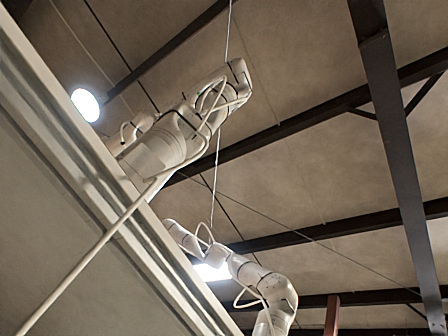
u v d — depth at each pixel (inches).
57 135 14.87
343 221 150.91
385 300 172.53
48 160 15.18
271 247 169.24
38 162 15.03
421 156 116.16
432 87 99.85
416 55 95.72
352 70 103.49
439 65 89.24
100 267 23.54
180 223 190.53
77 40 126.10
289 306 35.56
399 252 152.40
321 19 95.82
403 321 190.23
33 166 18.27
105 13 114.94
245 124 129.90
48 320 37.27
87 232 20.91
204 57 115.45
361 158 124.05
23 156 17.98
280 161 137.09
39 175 18.64
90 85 140.22
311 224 159.10
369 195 135.42
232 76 35.80
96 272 24.33
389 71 83.84
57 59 135.31
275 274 36.82
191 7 105.44
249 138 134.84
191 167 152.49
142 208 17.59
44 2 119.85
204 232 189.83
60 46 130.44
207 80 36.57
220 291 234.74
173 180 156.18
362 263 165.94
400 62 98.24
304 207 151.52
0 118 13.93
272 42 104.63
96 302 28.28
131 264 18.28
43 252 25.43
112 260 22.18
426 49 93.86
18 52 13.33
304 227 162.28
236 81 35.98
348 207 143.71
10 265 29.99
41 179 18.83
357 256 163.33
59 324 36.73
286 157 134.80
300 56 105.04
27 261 27.85
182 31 104.54
